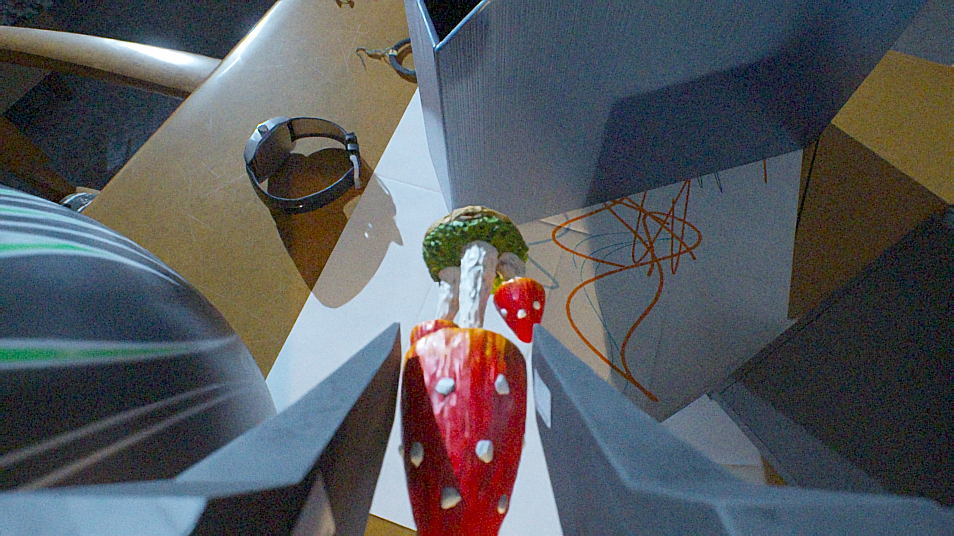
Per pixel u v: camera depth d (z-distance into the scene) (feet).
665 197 1.252
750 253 1.184
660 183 1.246
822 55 0.998
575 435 0.299
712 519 0.168
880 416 0.608
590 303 1.137
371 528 0.955
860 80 1.112
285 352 1.099
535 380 0.383
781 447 0.594
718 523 0.164
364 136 1.349
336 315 1.134
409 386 0.391
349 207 1.256
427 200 1.258
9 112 4.657
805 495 0.185
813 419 0.607
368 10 1.555
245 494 0.185
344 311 1.137
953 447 0.592
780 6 0.852
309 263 1.192
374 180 1.285
